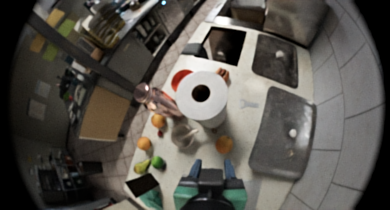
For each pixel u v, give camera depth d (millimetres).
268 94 368
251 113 428
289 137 308
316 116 286
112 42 934
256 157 324
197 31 637
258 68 473
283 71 436
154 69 1849
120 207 958
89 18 597
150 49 1715
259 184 325
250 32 545
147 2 1227
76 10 1681
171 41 1973
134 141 1548
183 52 594
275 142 320
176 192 93
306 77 394
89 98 877
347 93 132
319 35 279
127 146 1555
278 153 305
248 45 521
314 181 179
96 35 717
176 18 1633
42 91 1141
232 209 64
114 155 1573
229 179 112
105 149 1663
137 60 1355
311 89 372
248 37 537
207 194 85
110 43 891
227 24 623
